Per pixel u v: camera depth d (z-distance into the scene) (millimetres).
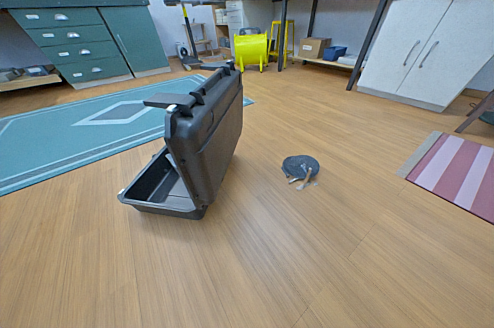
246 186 699
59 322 405
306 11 1965
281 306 408
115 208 646
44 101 1615
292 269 466
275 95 1457
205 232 558
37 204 678
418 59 1029
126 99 1539
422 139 886
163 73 2241
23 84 1623
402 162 764
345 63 1608
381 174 715
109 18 1686
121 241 548
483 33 812
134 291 445
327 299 414
